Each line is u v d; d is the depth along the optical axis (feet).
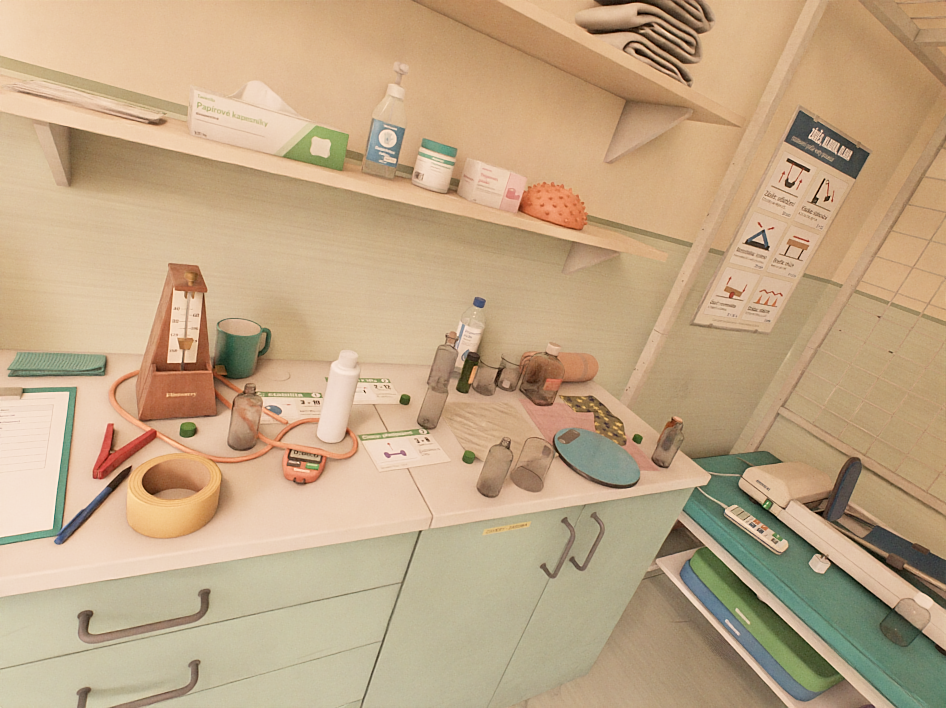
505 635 3.655
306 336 3.567
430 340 4.082
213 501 2.101
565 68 3.403
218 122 2.306
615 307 4.925
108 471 2.188
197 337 2.604
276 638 2.540
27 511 1.915
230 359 3.077
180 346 2.518
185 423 2.570
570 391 4.547
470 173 3.216
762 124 4.231
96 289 2.846
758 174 4.987
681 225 4.817
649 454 3.879
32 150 2.453
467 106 3.336
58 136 2.225
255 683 2.626
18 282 2.667
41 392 2.528
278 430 2.821
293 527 2.234
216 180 2.869
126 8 2.374
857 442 6.256
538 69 3.443
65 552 1.827
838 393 6.465
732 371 6.539
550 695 4.829
